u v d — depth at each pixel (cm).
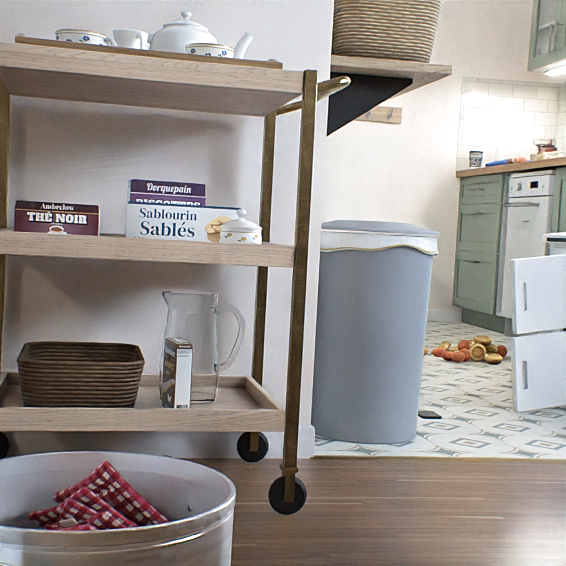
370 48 226.3
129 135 206.6
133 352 196.1
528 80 591.3
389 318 233.4
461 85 583.3
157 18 206.2
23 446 205.6
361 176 574.9
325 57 213.7
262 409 172.5
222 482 128.9
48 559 104.1
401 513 179.7
